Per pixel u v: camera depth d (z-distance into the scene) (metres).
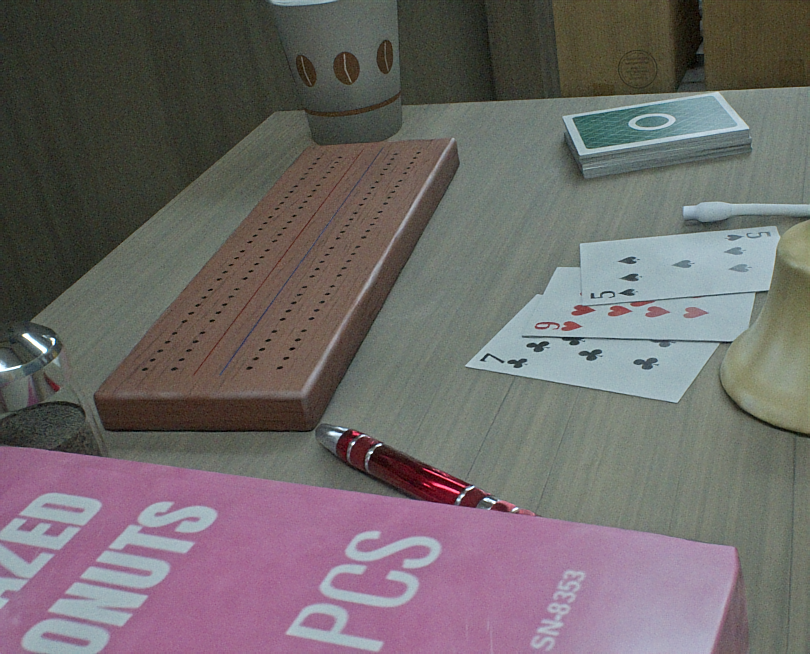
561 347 0.483
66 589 0.279
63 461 0.329
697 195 0.596
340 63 0.701
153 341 0.501
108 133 1.119
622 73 2.631
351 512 0.289
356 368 0.493
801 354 0.408
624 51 2.605
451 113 0.763
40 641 0.264
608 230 0.575
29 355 0.359
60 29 1.077
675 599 0.246
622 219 0.584
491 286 0.541
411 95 1.011
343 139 0.731
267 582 0.270
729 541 0.366
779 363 0.414
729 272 0.517
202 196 0.697
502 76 0.944
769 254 0.527
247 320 0.505
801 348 0.408
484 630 0.246
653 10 2.541
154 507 0.302
